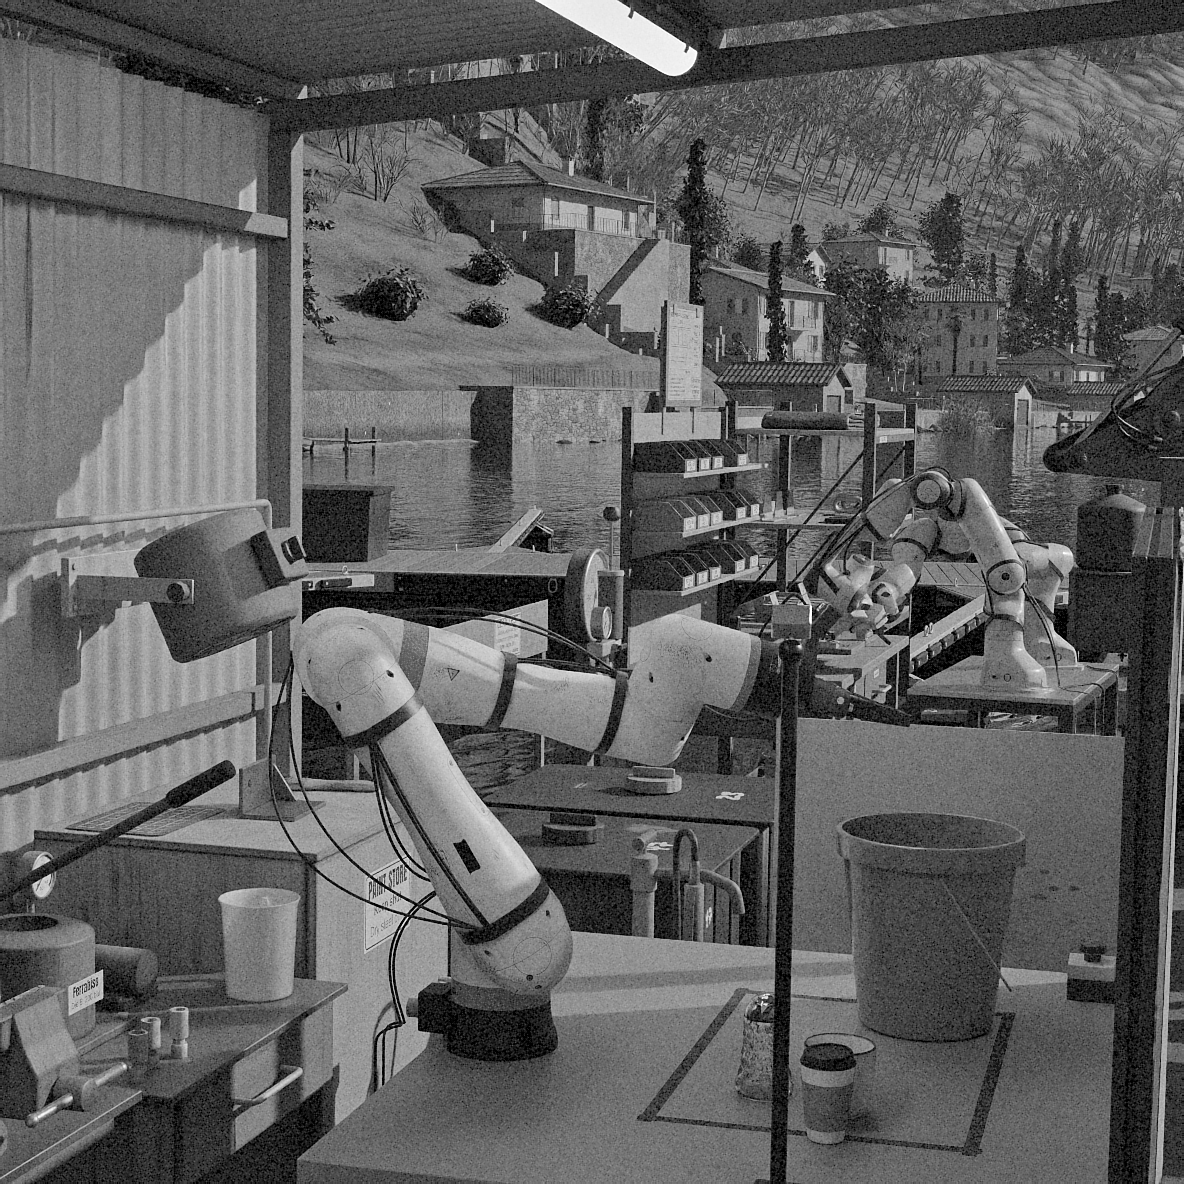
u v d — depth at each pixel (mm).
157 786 3986
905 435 8254
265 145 4308
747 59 4012
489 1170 2403
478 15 3825
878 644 7256
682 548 7167
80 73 3640
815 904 4109
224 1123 2866
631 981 3188
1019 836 2957
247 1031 2966
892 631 19786
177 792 3037
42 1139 2244
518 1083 2708
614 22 3372
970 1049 2878
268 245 4329
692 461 6547
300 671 2660
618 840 4759
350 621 2666
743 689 2760
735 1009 3050
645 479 6689
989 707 6048
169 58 3823
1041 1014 3048
